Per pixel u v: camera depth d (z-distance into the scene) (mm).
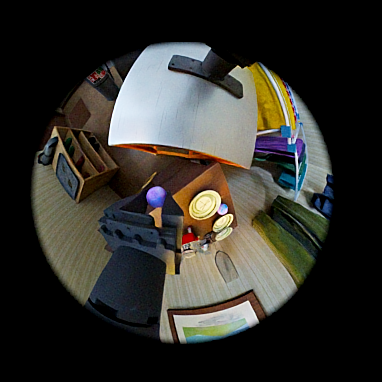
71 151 223
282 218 141
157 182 506
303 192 134
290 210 130
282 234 110
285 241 90
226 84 63
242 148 157
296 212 106
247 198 435
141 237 52
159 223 230
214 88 77
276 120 114
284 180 222
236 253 268
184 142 132
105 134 543
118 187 877
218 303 115
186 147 137
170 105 93
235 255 264
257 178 465
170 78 58
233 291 135
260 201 354
